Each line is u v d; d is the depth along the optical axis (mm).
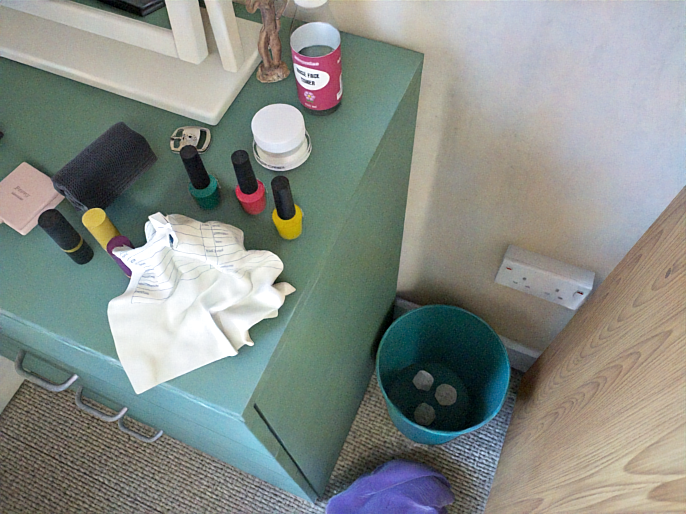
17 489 1244
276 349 487
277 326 493
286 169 567
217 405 461
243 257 445
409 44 682
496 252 986
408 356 1303
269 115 555
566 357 945
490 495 1185
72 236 494
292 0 698
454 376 1335
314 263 522
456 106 736
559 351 1017
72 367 714
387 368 1227
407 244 1088
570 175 757
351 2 665
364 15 673
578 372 832
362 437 1277
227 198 560
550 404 937
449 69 689
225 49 588
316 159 580
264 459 702
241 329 467
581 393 775
